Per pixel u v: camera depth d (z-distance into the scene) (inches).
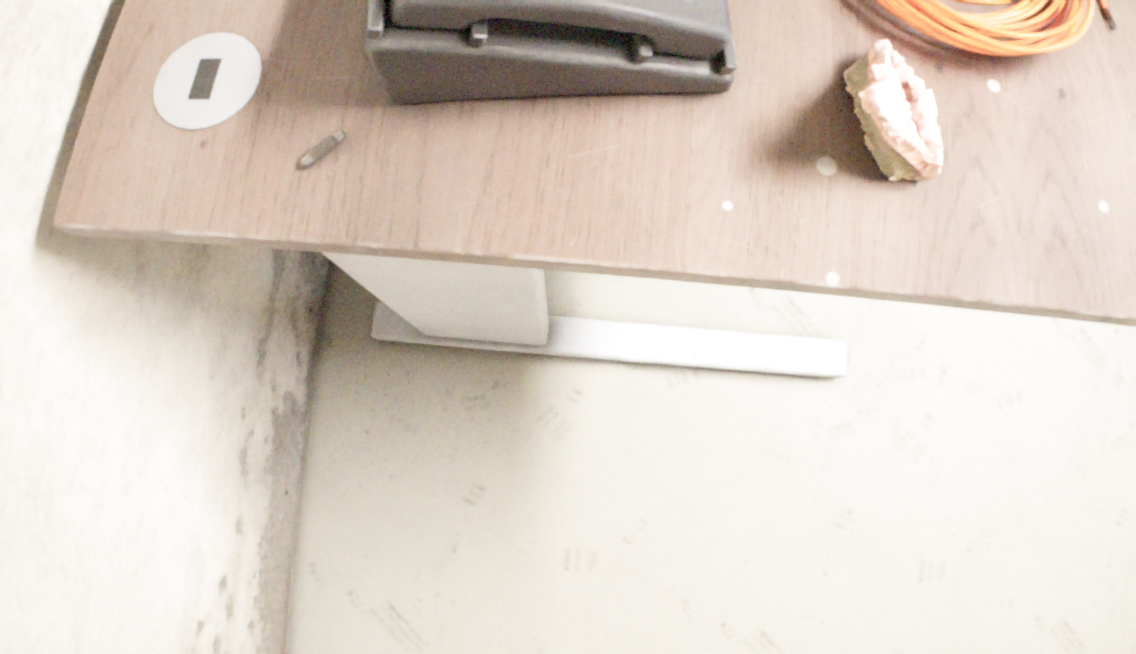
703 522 42.76
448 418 43.69
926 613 41.72
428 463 43.17
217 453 31.35
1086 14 16.06
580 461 43.35
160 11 17.16
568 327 43.23
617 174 16.38
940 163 15.40
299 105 16.62
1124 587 41.89
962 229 16.31
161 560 26.16
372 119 16.56
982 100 17.00
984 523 42.82
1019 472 43.46
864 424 43.97
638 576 42.10
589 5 13.63
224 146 16.41
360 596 41.56
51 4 16.51
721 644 41.35
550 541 42.43
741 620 41.64
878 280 16.03
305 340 42.20
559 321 43.29
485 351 44.48
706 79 16.01
